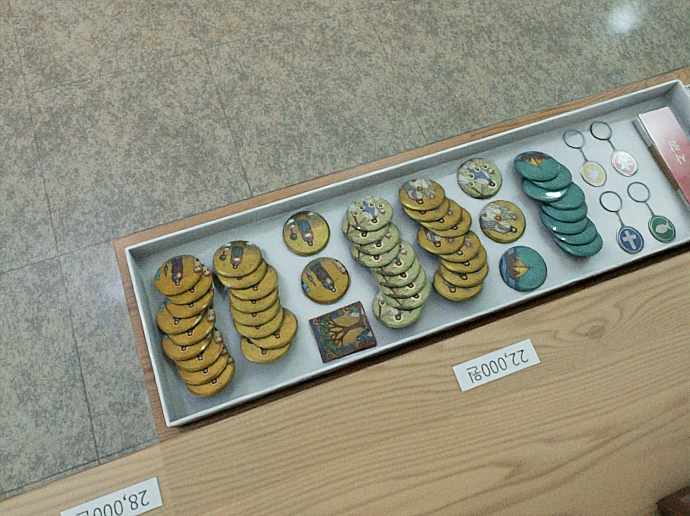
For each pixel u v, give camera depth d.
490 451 0.320
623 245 0.634
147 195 1.237
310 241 0.617
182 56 1.370
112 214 1.219
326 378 0.576
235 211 0.637
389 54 1.396
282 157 1.283
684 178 0.655
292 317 0.581
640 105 0.704
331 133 1.310
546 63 1.404
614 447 0.324
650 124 0.680
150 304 0.592
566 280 0.619
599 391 0.335
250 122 1.312
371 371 0.334
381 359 0.585
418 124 1.328
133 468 0.310
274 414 0.323
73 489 0.305
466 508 0.309
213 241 0.619
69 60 1.354
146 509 0.303
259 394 0.536
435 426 0.324
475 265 0.595
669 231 0.642
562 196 0.629
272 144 1.294
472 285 0.587
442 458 0.318
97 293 1.156
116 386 1.093
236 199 1.242
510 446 0.322
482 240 0.632
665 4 1.487
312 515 0.305
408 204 0.621
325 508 0.307
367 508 0.308
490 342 0.342
